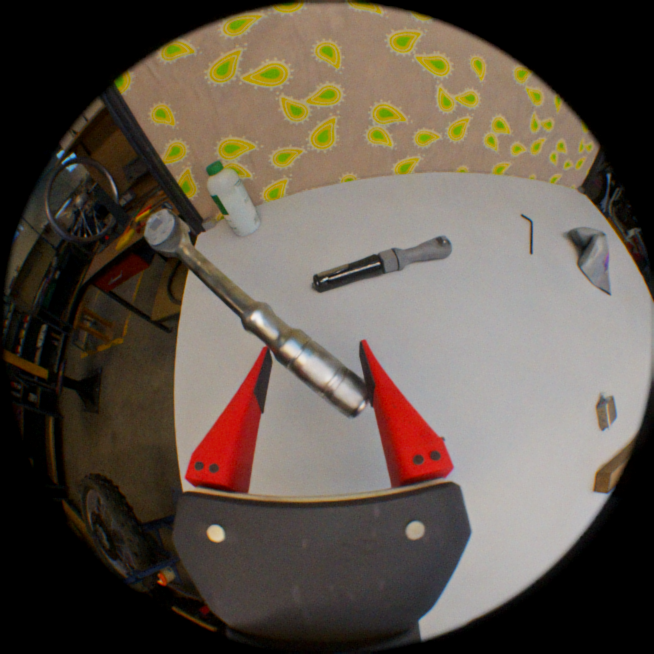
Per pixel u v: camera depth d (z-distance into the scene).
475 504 0.201
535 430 0.220
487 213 0.395
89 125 0.299
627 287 0.231
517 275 0.324
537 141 0.304
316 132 0.365
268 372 0.139
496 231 0.371
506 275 0.328
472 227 0.383
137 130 0.208
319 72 0.231
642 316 0.182
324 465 0.267
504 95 0.212
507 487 0.198
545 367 0.252
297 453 0.279
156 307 1.362
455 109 0.295
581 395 0.210
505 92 0.203
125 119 0.166
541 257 0.329
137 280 1.944
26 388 1.028
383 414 0.094
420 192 0.446
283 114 0.311
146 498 0.986
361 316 0.344
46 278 1.533
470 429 0.250
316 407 0.301
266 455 0.282
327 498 0.065
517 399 0.248
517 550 0.136
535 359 0.262
